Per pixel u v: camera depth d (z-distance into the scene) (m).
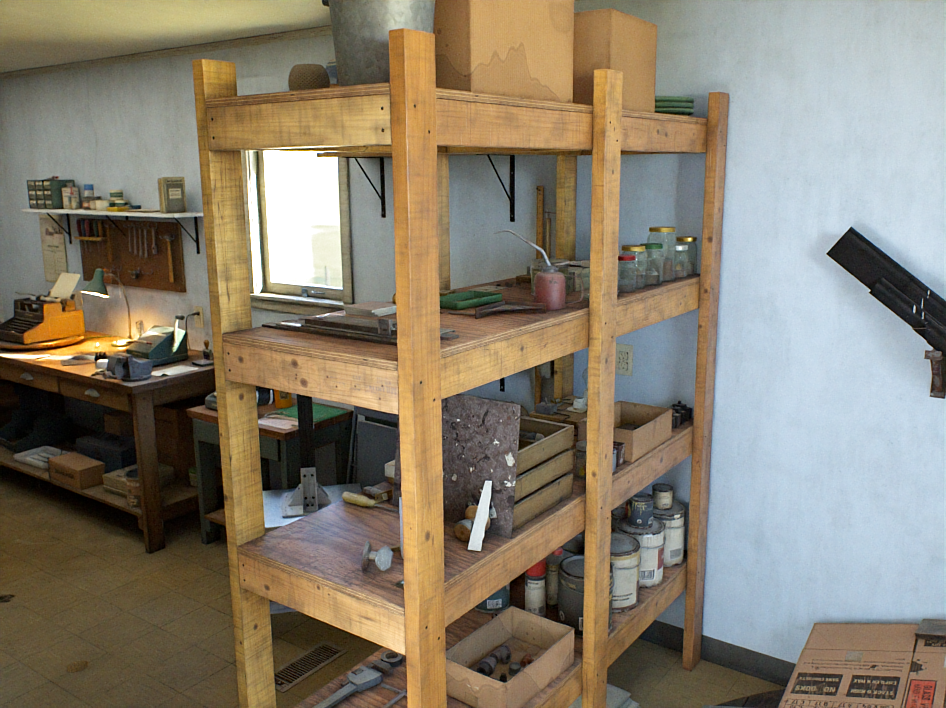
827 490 2.875
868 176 2.635
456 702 2.299
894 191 2.601
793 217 2.786
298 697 3.046
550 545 2.247
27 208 5.574
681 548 3.087
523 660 2.444
